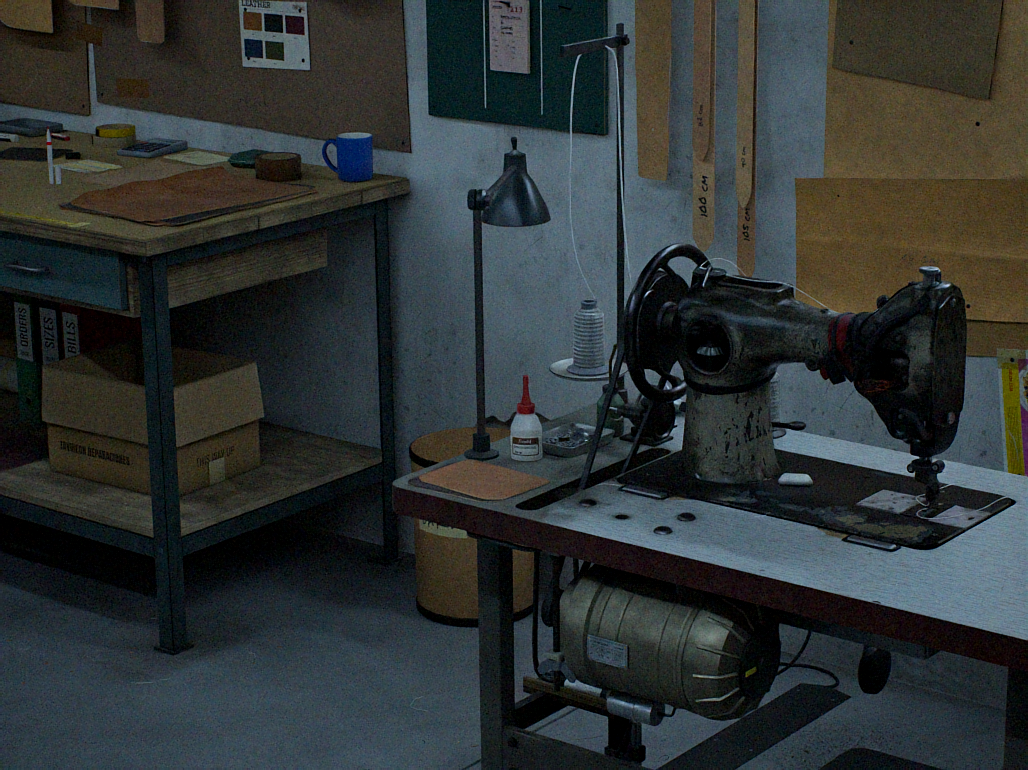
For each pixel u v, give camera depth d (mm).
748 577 3110
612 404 3678
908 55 4346
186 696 4661
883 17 4361
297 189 4997
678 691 3240
